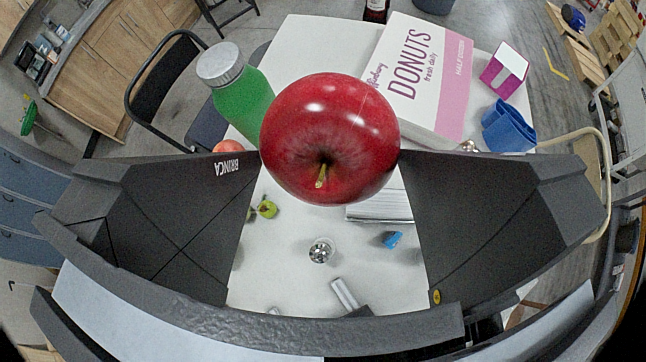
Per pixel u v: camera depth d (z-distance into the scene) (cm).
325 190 11.0
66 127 121.6
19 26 45.0
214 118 79.0
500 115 34.8
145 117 68.3
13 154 50.8
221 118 78.4
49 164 89.4
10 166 47.5
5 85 47.5
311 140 9.6
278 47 58.5
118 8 107.9
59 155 115.8
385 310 30.9
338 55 54.2
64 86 84.8
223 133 75.6
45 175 80.4
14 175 50.8
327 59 54.2
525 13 147.6
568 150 90.6
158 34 154.9
